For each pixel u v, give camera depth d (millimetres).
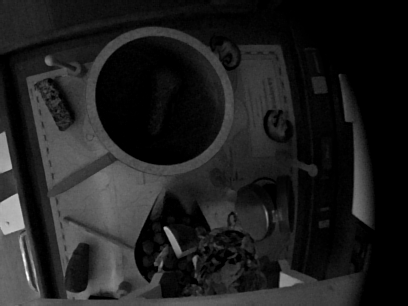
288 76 257
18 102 430
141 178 390
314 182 278
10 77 422
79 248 425
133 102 315
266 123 285
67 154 424
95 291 471
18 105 431
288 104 269
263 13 241
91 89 281
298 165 232
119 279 448
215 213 359
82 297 485
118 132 307
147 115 292
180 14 277
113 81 298
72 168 427
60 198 449
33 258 467
